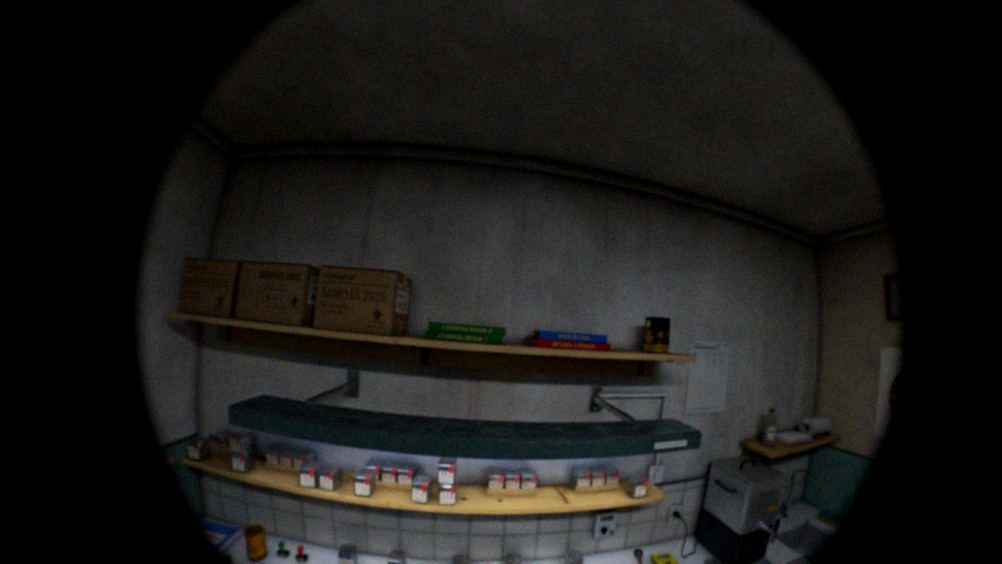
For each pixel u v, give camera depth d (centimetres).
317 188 99.6
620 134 89.1
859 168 70.7
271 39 48.1
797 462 126.1
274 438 90.8
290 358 94.3
